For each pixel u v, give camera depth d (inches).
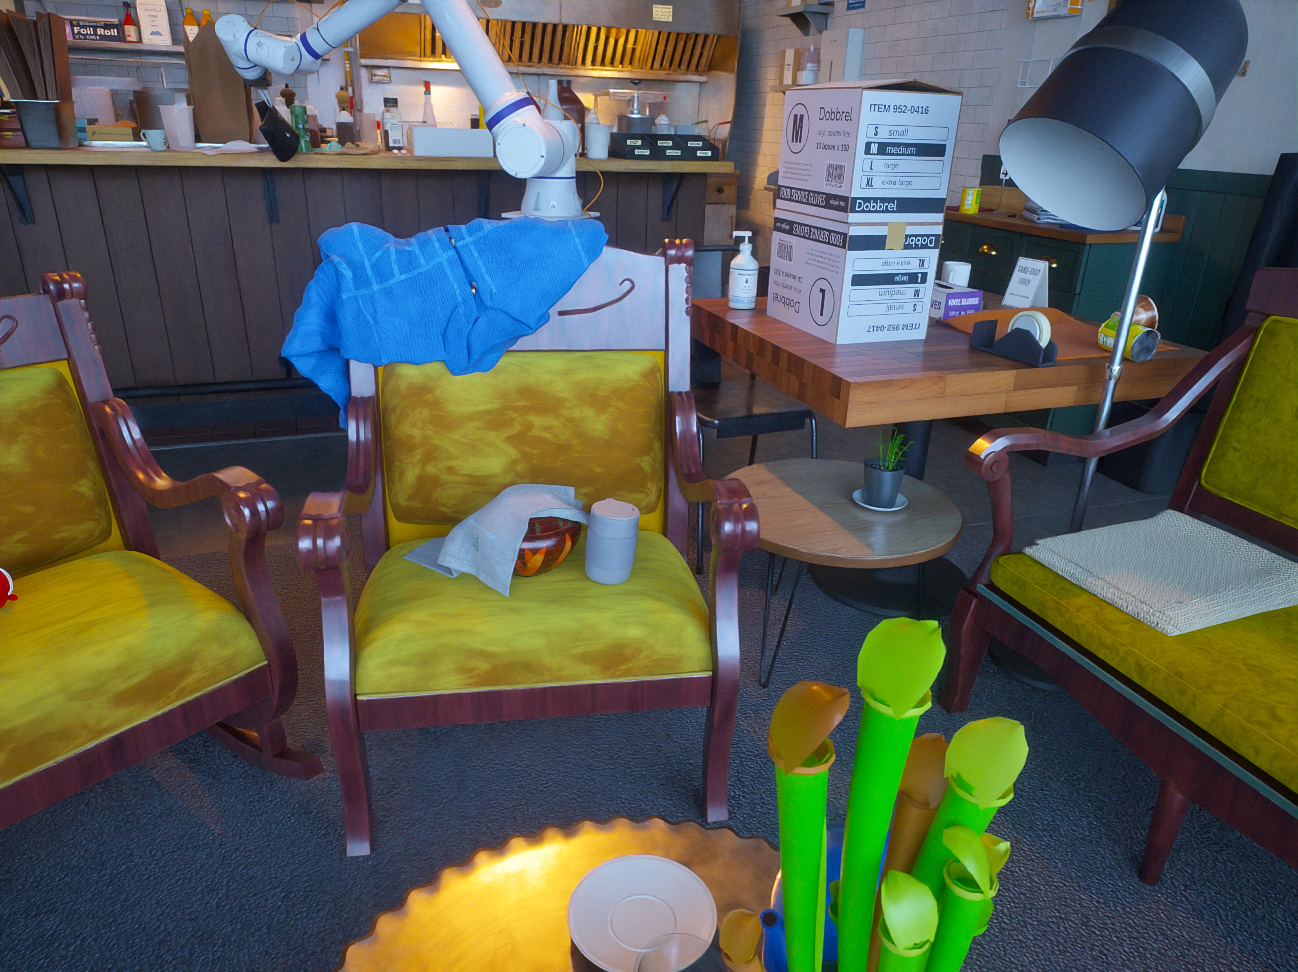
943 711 79.26
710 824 65.65
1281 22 112.73
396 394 71.14
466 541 63.10
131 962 53.62
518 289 70.00
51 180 124.91
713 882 37.29
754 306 95.07
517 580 63.81
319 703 77.43
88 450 67.61
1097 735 76.81
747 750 73.49
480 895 36.29
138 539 70.40
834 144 77.40
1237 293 114.25
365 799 61.08
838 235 78.51
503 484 73.20
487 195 142.06
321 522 52.70
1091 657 64.30
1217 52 59.93
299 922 56.63
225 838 62.89
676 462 71.70
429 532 75.04
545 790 68.39
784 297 88.67
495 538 61.04
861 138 74.36
